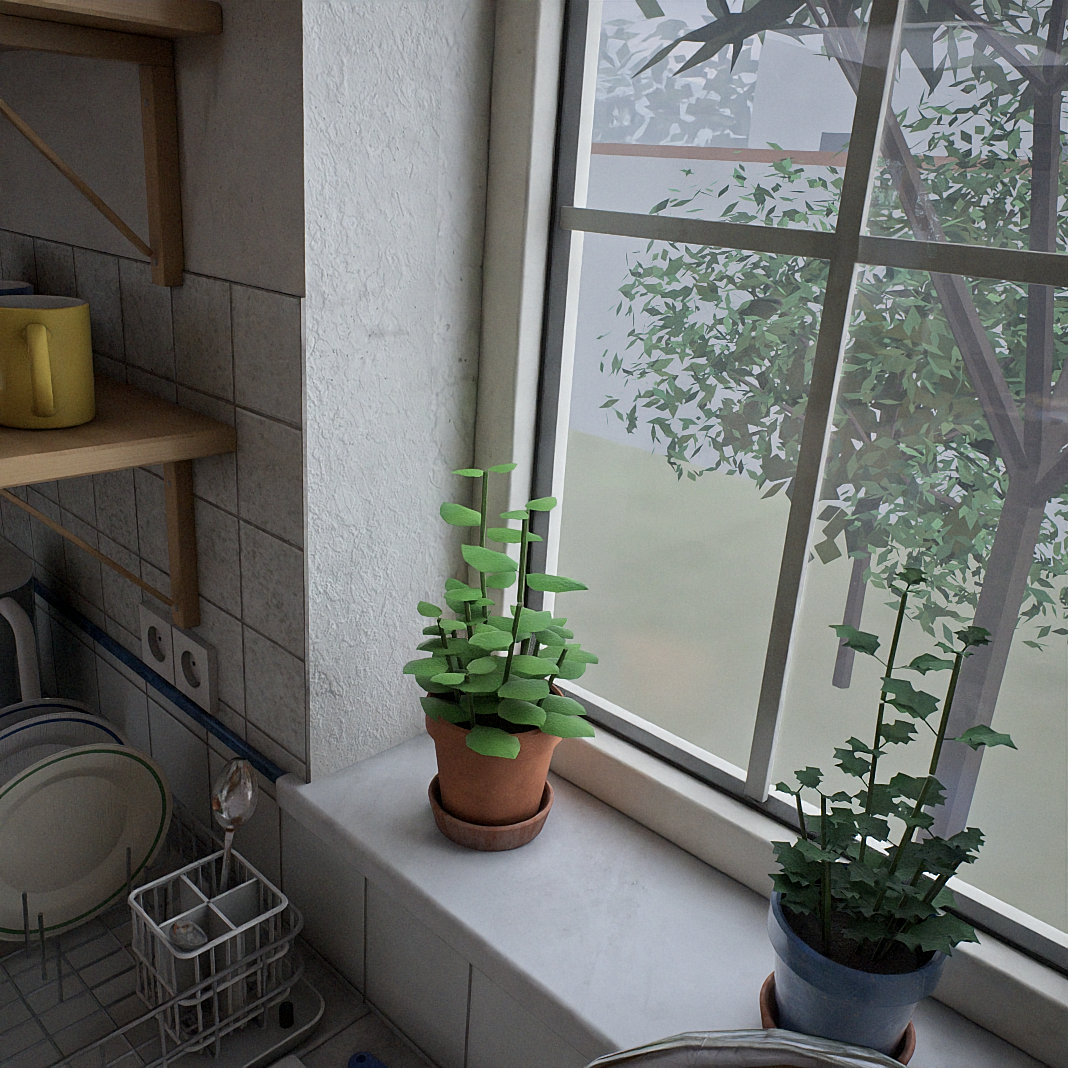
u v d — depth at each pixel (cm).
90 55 75.1
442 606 93.7
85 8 66.8
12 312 75.1
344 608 85.1
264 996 79.8
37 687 108.1
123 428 81.3
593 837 83.3
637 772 84.3
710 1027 65.3
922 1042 65.3
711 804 80.3
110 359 98.2
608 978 68.7
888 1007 57.6
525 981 68.5
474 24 77.7
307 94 69.3
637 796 84.8
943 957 58.1
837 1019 58.5
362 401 80.2
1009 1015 65.1
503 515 68.4
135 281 91.2
